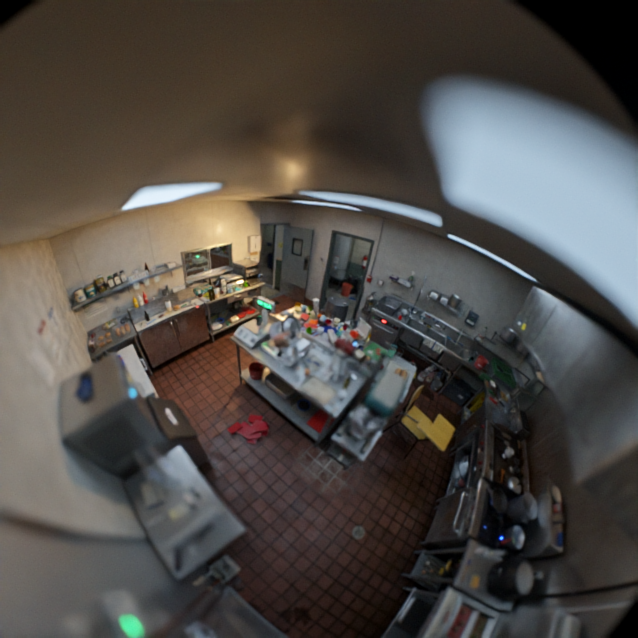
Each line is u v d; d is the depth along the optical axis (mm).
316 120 191
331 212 3515
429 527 1459
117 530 660
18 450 337
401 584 1031
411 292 3218
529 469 913
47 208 341
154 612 351
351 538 1526
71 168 182
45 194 226
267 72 80
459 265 2287
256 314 4315
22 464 326
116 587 330
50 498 377
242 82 96
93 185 361
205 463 2138
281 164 476
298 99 134
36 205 255
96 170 258
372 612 857
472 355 2556
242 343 2430
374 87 77
